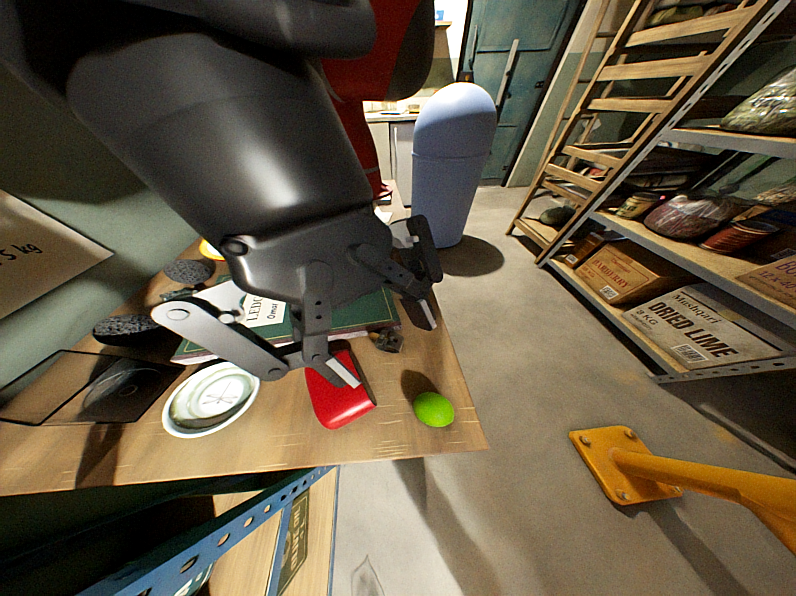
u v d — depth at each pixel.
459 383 0.245
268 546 0.334
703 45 0.893
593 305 1.216
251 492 0.380
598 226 1.328
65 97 0.052
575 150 1.143
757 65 1.716
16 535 0.243
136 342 0.280
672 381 0.835
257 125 0.051
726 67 0.620
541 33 1.633
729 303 0.712
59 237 0.301
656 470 0.566
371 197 0.086
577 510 0.632
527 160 2.413
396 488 0.679
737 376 0.901
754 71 1.732
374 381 0.250
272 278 0.083
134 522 0.340
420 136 1.093
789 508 0.370
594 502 0.643
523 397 0.867
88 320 0.322
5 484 0.192
